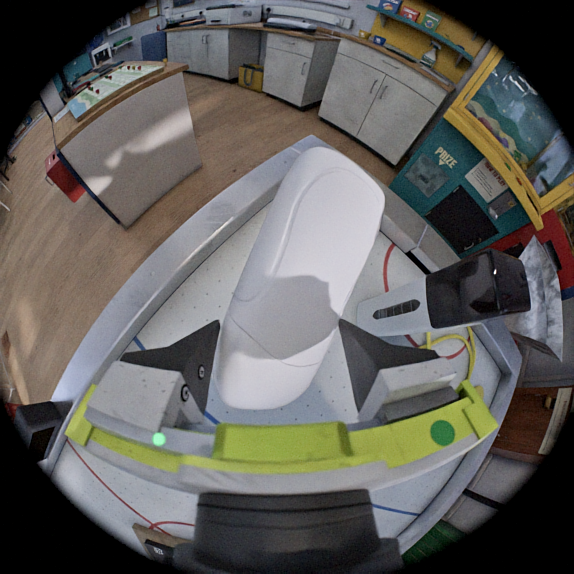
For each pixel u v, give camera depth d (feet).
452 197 3.256
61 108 1.351
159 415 0.170
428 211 3.968
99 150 1.798
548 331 1.615
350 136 5.006
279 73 4.134
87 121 1.287
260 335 0.364
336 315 0.431
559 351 1.237
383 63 2.538
